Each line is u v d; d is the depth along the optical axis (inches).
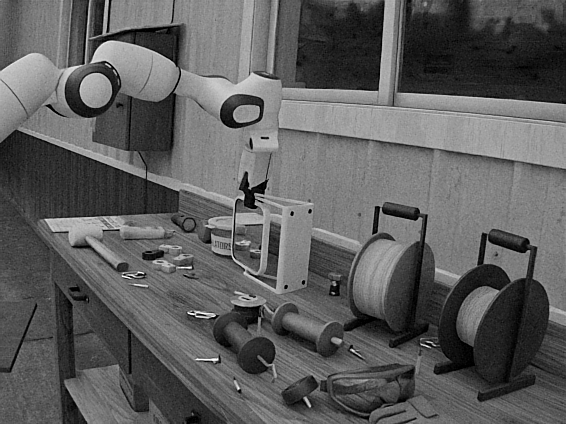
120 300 51.98
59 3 176.19
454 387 39.00
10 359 37.24
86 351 115.39
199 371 39.33
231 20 83.56
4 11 294.13
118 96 98.11
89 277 59.31
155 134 98.58
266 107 55.07
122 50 45.23
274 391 37.30
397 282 45.34
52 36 184.24
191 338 44.95
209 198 89.37
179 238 77.72
